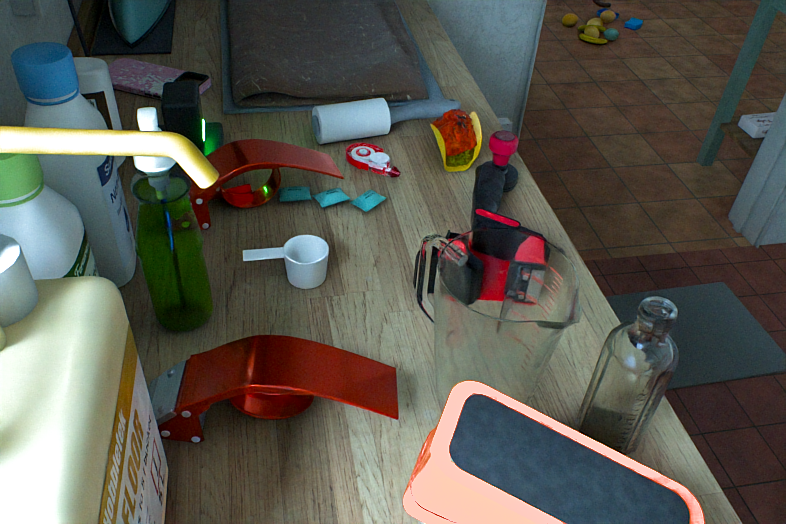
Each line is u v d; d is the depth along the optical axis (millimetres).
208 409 636
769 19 2364
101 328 409
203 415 620
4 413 356
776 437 1780
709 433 1777
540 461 488
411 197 903
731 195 2599
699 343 2003
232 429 621
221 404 641
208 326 713
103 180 666
